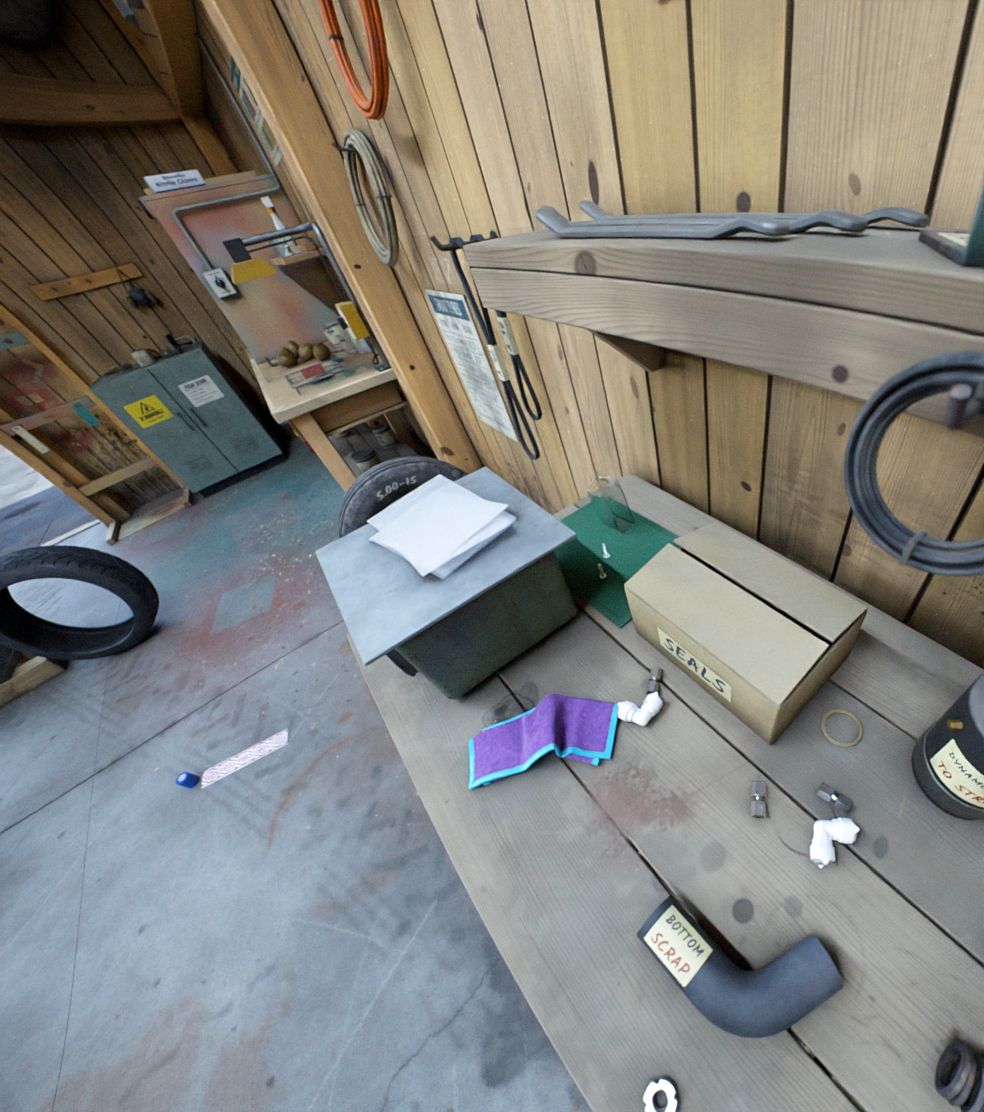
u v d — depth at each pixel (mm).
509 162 635
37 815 1304
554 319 443
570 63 452
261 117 1390
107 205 2121
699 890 394
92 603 2149
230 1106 814
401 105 737
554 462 1260
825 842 395
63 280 2137
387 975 995
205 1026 914
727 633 463
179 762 1431
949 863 390
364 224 1118
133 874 1165
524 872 414
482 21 495
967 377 182
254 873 1167
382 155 912
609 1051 318
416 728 532
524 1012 939
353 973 998
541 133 553
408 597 451
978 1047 298
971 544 230
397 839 1225
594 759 483
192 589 2142
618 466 986
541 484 1467
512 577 502
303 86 936
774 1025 295
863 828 420
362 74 762
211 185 1597
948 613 550
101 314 2325
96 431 2571
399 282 1344
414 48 612
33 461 2288
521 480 1612
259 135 1559
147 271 2376
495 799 466
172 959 1012
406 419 2767
